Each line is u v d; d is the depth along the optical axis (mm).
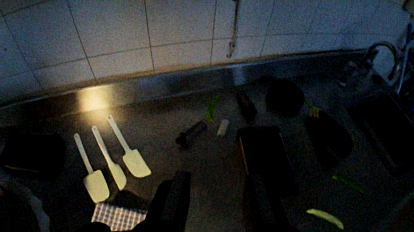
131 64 631
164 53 639
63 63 544
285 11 636
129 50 592
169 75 661
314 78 855
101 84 615
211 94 751
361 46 900
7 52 441
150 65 657
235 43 670
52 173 502
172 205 74
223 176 549
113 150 577
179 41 621
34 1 384
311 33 745
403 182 523
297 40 754
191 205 491
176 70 676
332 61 856
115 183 511
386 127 864
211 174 552
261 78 804
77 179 503
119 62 612
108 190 480
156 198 83
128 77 666
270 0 591
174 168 556
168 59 661
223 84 768
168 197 78
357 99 844
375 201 489
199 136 631
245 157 551
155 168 552
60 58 529
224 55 715
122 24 523
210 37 642
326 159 593
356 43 870
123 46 575
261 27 664
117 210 414
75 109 643
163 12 534
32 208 331
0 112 530
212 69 695
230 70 722
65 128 609
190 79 701
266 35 697
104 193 476
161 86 687
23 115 579
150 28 559
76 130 609
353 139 647
